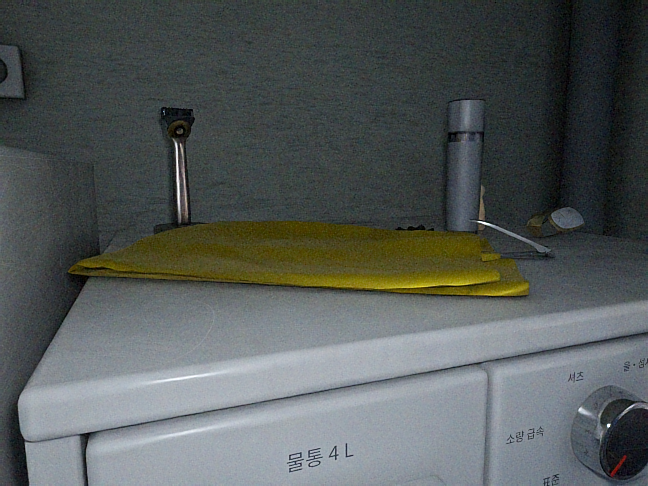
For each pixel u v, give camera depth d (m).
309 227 0.525
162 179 0.777
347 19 0.851
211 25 0.771
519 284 0.294
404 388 0.232
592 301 0.291
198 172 0.795
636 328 0.287
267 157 0.834
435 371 0.247
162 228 0.568
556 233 0.596
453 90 0.949
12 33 0.678
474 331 0.245
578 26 0.946
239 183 0.822
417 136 0.934
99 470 0.184
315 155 0.865
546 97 1.035
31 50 0.689
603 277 0.357
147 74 0.747
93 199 0.667
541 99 1.031
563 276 0.361
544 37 1.011
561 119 1.058
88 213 0.604
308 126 0.852
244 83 0.802
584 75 0.944
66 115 0.716
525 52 0.999
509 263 0.372
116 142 0.745
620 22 0.980
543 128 1.043
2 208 0.256
